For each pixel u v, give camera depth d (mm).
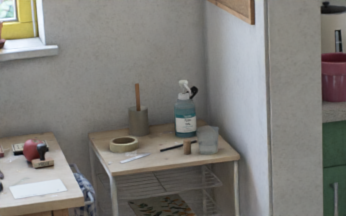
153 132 3435
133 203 3468
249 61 3051
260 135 2982
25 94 3398
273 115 2906
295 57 2879
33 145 3105
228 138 3369
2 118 3399
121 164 3133
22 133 3429
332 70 3033
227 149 3221
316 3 2854
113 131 3469
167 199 3488
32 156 3108
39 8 3400
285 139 2934
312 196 3001
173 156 3182
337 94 3070
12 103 3395
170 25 3465
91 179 3530
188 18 3474
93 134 3448
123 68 3461
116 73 3459
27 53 3321
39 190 2886
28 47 3353
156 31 3457
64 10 3362
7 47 3370
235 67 3199
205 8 3464
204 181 3597
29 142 3112
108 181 3547
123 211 3589
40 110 3425
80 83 3436
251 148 3131
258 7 2867
